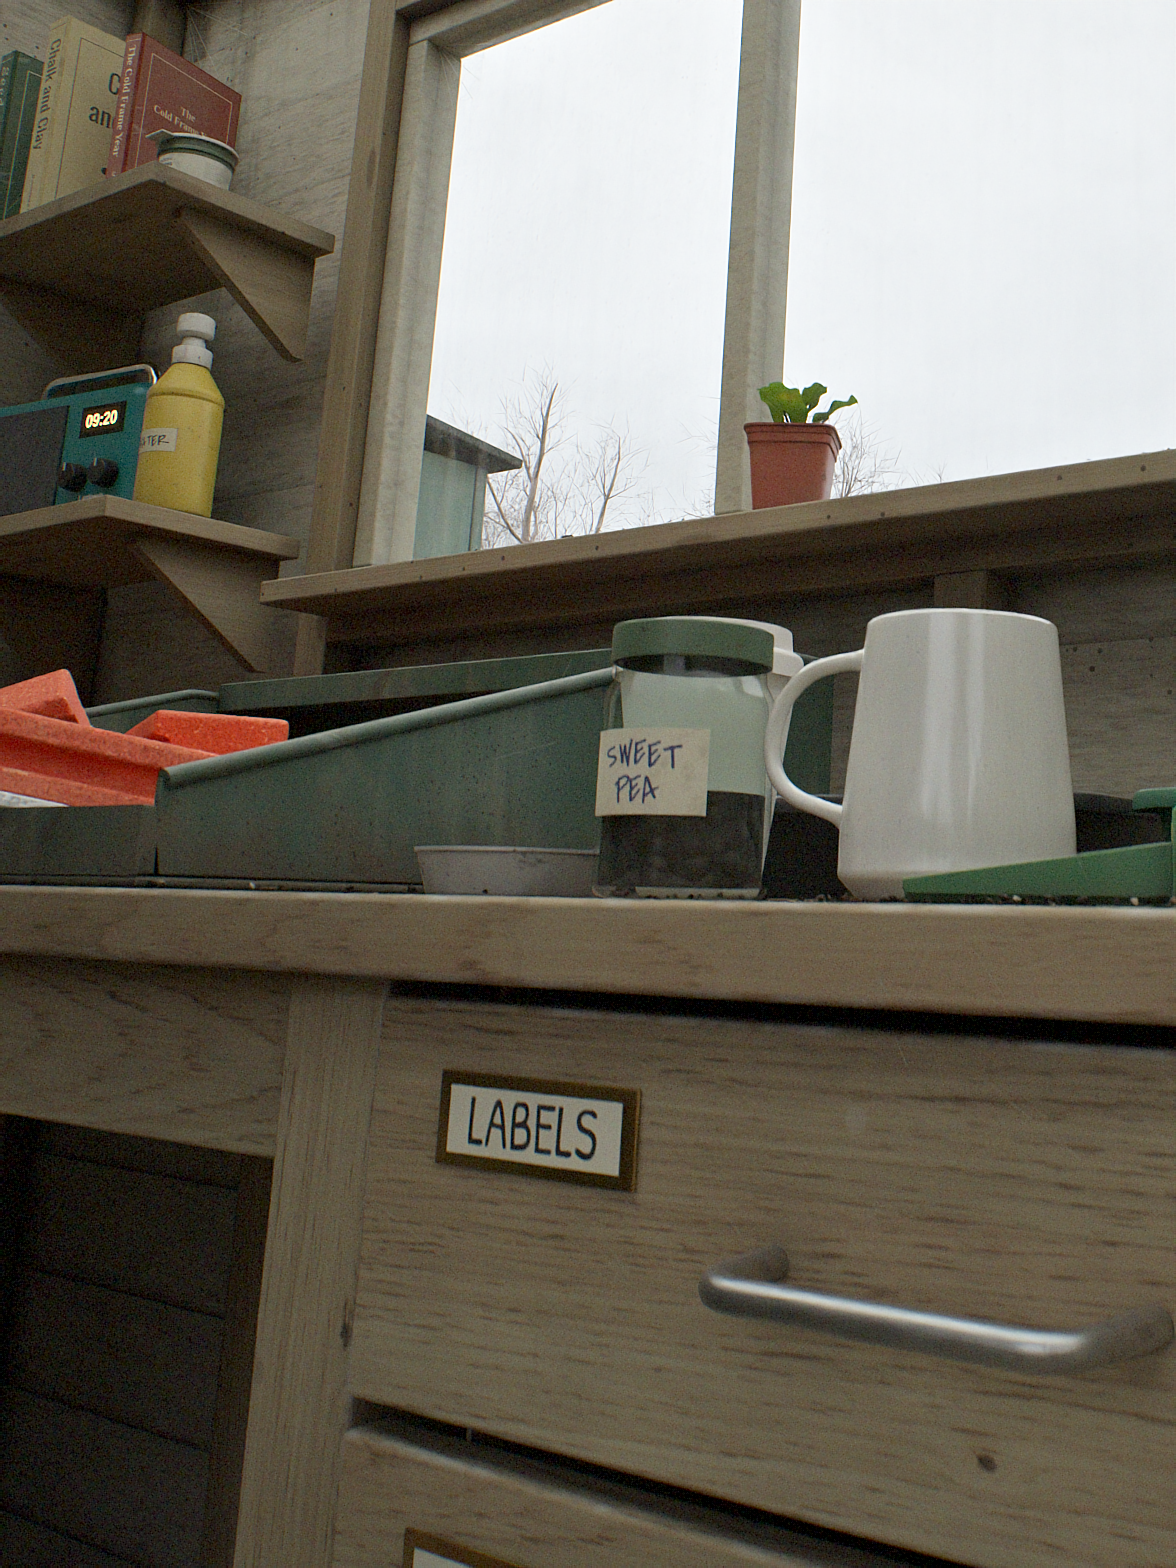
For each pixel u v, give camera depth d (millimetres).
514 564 1291
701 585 1280
